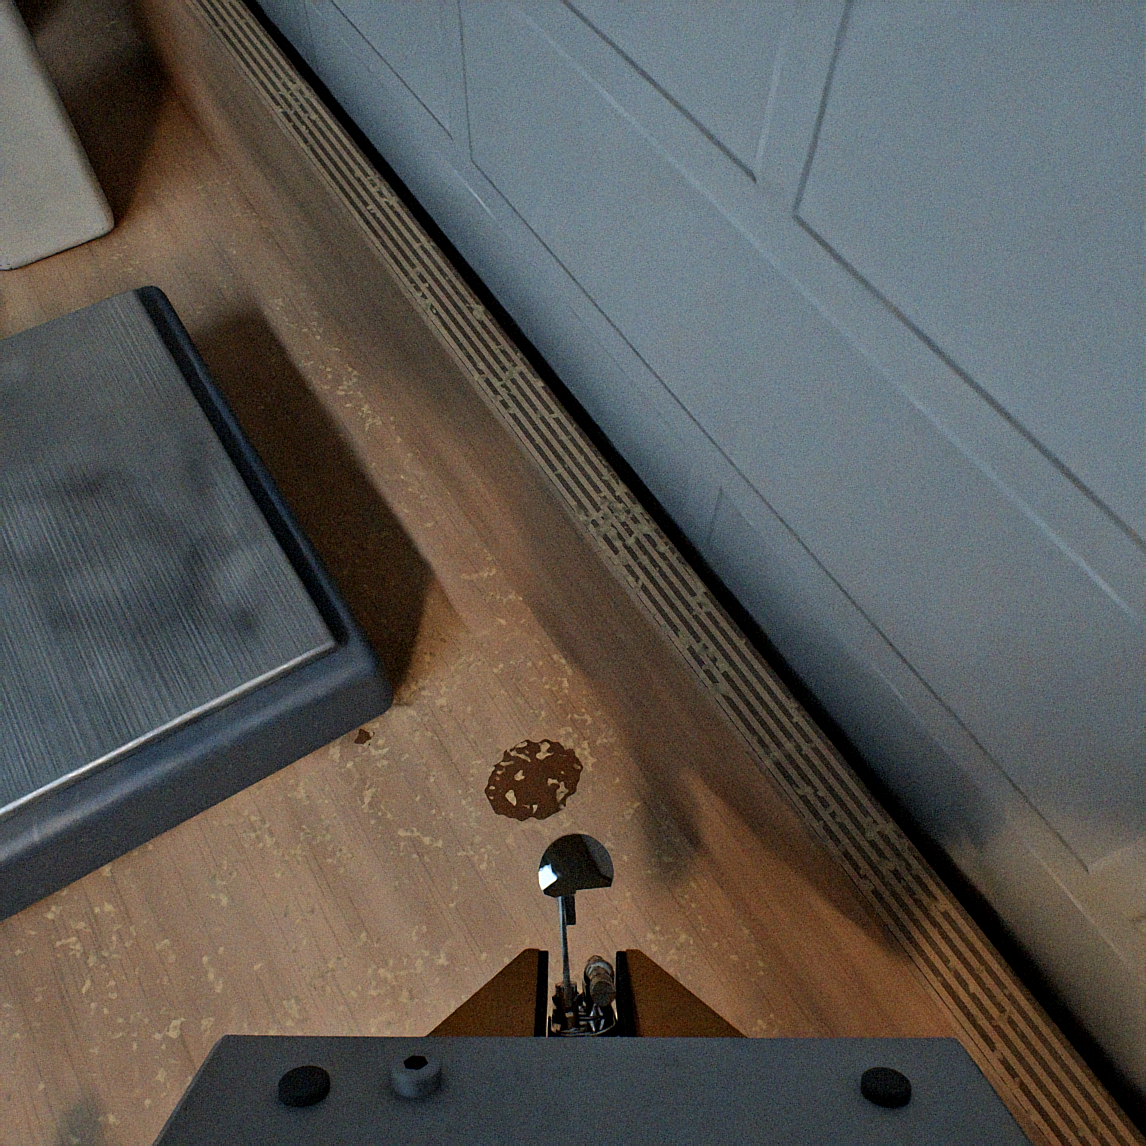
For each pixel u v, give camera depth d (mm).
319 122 346
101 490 320
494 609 364
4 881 274
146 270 444
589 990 191
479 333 299
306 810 323
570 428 282
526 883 315
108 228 449
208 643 294
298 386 414
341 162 336
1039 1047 205
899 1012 230
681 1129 110
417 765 333
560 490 271
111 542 310
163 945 300
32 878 282
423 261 314
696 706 251
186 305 434
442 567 373
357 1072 119
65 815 274
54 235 435
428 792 328
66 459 325
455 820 324
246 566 308
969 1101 116
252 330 429
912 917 217
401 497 388
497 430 290
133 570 305
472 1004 173
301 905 308
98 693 284
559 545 290
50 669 287
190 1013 291
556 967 302
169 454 328
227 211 466
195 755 285
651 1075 120
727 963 305
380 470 394
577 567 285
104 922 303
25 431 331
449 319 302
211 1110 110
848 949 239
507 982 184
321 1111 111
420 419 371
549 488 273
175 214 464
